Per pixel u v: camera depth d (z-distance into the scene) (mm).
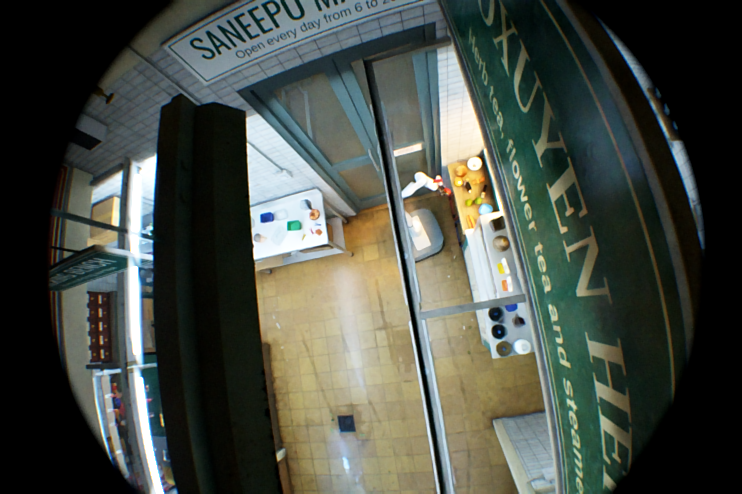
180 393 435
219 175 555
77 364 1424
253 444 477
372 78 1309
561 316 611
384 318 3259
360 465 3078
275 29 1094
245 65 1240
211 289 505
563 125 437
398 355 3164
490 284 2124
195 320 492
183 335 460
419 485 2902
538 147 556
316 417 3275
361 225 3487
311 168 2309
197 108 576
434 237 2959
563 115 428
